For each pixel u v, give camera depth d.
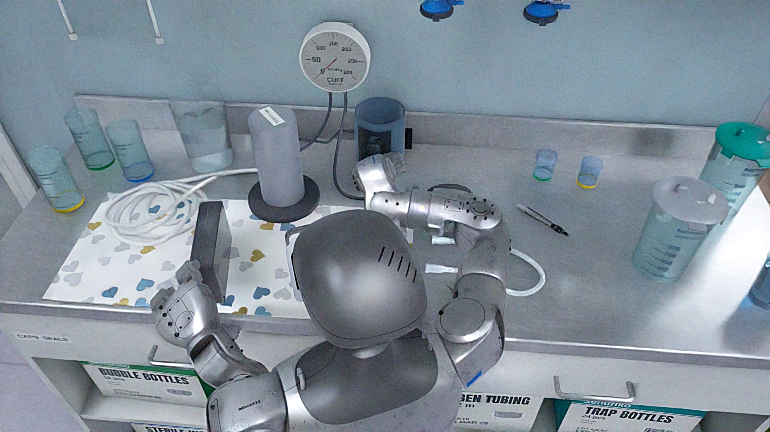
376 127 1.138
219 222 0.992
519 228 1.125
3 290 1.015
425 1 0.999
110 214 1.147
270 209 1.137
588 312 0.985
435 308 0.990
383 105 1.217
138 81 1.273
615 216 1.149
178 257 1.068
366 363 0.582
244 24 1.154
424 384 0.615
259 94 1.270
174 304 0.792
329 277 0.486
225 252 1.024
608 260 1.068
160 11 1.150
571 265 1.059
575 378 1.028
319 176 1.232
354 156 1.280
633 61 1.139
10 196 2.474
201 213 1.000
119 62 1.242
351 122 1.285
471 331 0.658
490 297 0.694
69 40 1.214
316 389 0.605
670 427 1.246
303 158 1.275
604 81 1.176
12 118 1.379
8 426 1.753
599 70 1.159
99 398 1.388
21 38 1.221
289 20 1.140
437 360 0.638
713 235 1.113
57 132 1.398
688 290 1.019
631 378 1.012
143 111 1.313
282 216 1.124
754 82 1.149
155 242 1.082
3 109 1.362
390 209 0.820
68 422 1.762
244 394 0.617
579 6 1.071
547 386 1.055
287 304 0.993
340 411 0.590
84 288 1.016
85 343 1.088
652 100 1.197
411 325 0.497
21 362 1.908
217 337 0.752
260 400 0.609
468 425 1.326
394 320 0.485
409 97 1.242
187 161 1.267
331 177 1.230
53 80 1.290
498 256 0.747
